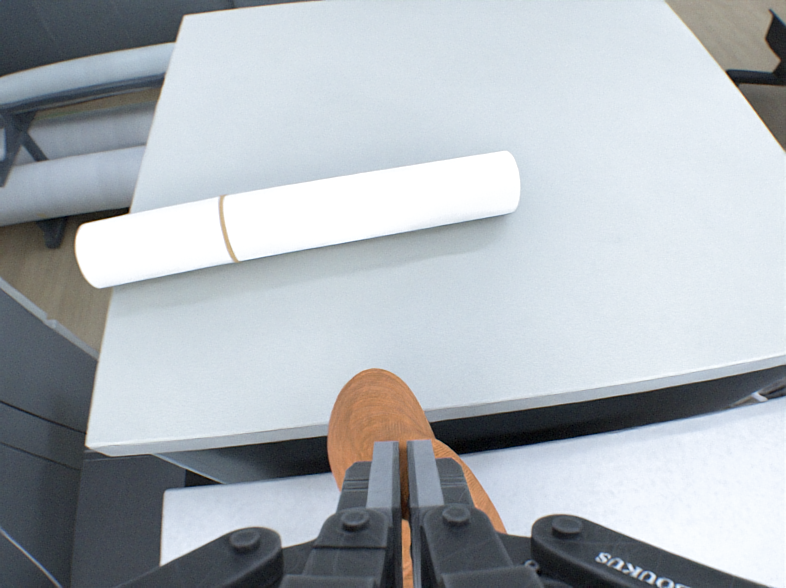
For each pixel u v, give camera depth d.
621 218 0.338
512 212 0.323
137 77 1.140
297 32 0.454
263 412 0.263
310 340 0.286
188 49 0.441
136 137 1.328
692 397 0.406
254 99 0.399
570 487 0.291
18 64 1.546
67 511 0.774
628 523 0.280
